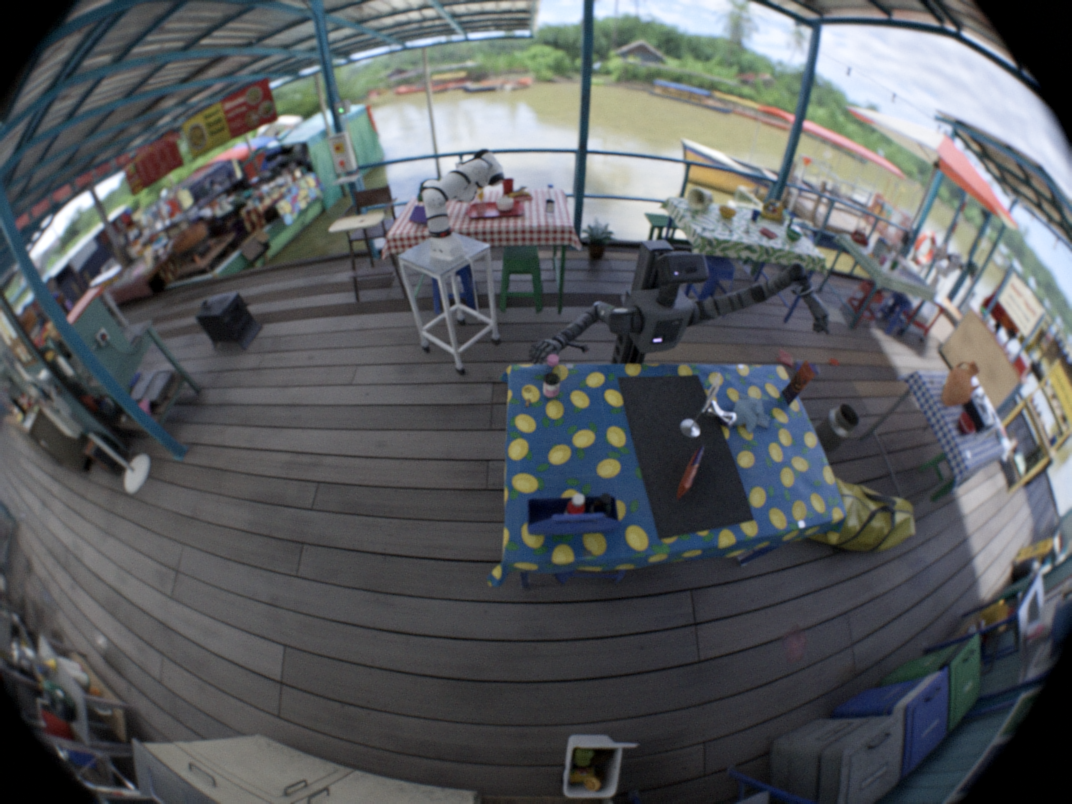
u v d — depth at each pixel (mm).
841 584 1299
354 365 2396
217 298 2375
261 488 1769
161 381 1932
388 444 1980
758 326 2605
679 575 1482
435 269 1724
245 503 1699
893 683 740
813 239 4848
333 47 3256
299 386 2281
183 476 1773
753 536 892
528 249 2443
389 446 1972
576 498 855
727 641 1247
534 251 2425
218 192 5230
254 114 3298
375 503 1750
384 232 2447
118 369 1378
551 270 3064
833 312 2788
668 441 1114
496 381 2262
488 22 3327
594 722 1084
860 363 2345
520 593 1471
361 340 2549
